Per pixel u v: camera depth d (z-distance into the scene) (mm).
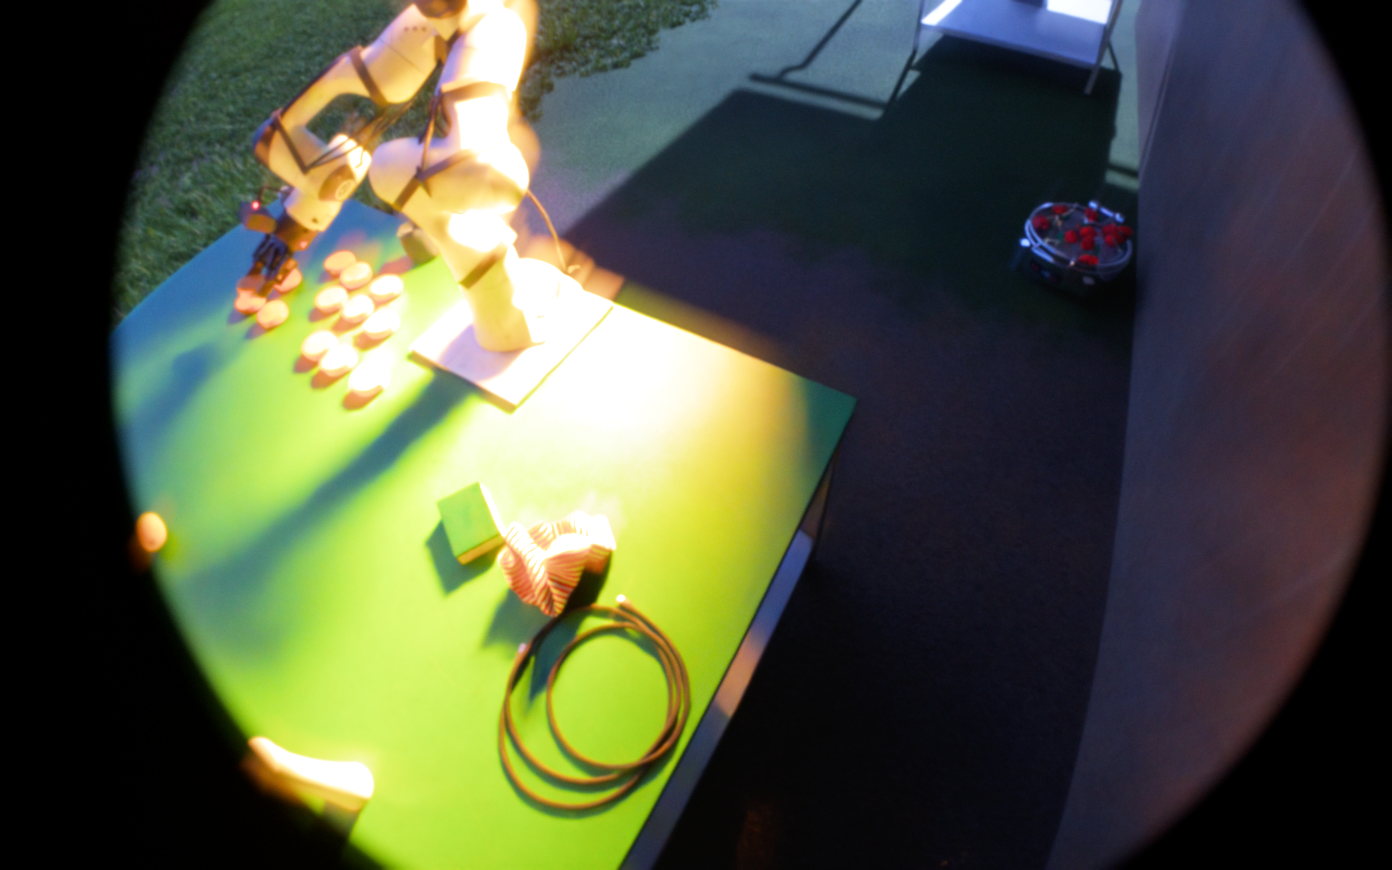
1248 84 1603
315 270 1214
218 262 1245
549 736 628
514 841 548
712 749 1018
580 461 889
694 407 961
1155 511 1351
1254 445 1013
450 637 702
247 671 642
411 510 825
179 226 2471
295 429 919
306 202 973
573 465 884
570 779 592
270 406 952
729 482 865
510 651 694
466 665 679
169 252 2353
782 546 797
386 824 541
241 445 892
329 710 626
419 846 530
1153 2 4019
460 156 766
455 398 971
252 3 6181
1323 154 1028
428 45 915
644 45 4010
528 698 656
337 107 3481
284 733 595
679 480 867
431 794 574
